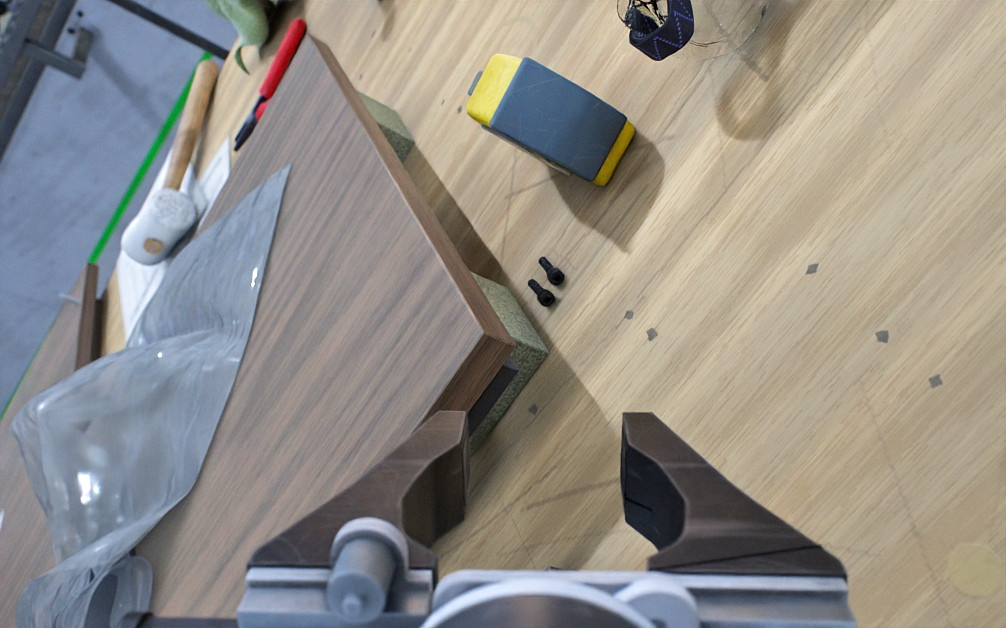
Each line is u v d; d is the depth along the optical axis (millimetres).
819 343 312
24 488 1097
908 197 304
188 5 3634
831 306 314
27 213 4031
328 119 574
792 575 189
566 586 163
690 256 377
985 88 295
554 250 455
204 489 525
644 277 395
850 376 298
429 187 591
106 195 4073
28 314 4367
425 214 443
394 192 458
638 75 450
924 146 306
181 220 996
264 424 488
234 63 1147
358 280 456
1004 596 240
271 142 655
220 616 449
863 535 276
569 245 447
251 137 701
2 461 1277
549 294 438
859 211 318
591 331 411
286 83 676
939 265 287
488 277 496
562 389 413
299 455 440
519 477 416
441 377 362
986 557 246
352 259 470
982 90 296
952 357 273
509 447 429
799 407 310
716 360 346
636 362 381
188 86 3846
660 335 375
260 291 565
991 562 245
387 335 411
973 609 244
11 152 3834
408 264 418
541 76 404
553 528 386
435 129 614
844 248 317
